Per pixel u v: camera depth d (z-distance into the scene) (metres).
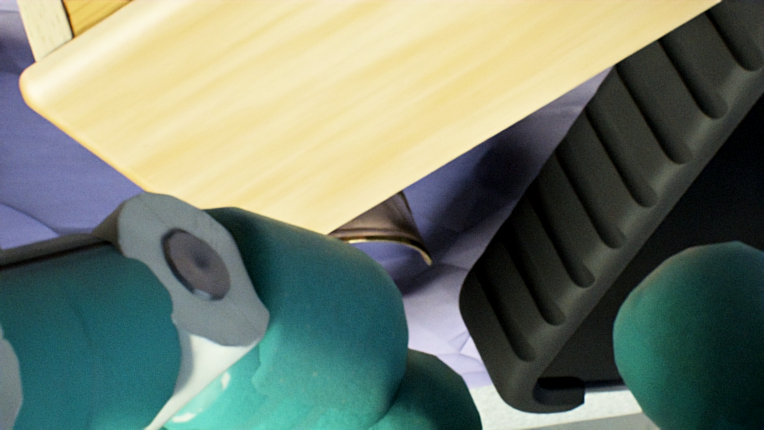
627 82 0.366
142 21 0.226
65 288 0.133
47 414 0.128
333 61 0.244
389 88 0.253
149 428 0.151
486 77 0.259
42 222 0.361
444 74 0.255
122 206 0.147
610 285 0.379
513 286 0.397
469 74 0.257
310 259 0.157
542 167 0.390
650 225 0.366
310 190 0.266
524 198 0.394
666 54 0.354
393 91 0.254
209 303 0.146
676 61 0.353
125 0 0.233
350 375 0.158
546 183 0.387
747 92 0.340
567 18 0.254
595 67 0.266
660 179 0.357
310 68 0.243
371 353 0.160
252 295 0.151
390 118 0.259
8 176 0.345
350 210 0.274
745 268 0.174
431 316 0.447
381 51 0.245
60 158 0.346
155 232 0.147
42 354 0.128
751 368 0.167
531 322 0.392
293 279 0.154
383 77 0.250
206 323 0.144
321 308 0.155
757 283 0.173
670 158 0.354
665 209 0.363
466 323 0.417
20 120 0.333
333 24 0.237
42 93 0.229
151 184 0.252
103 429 0.136
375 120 0.258
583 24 0.256
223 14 0.228
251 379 0.152
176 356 0.142
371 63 0.247
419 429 0.166
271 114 0.248
